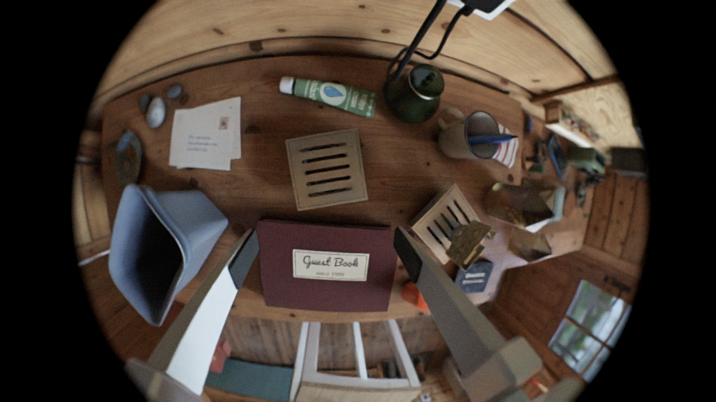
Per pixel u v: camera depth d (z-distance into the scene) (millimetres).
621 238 456
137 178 233
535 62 179
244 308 313
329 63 252
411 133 289
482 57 220
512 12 118
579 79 159
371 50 254
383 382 423
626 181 430
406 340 1474
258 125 258
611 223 530
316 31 204
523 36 140
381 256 294
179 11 96
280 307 292
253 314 318
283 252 274
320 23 186
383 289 307
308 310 299
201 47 180
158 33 110
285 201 286
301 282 287
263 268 275
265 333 1296
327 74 255
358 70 259
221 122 245
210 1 103
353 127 277
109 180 215
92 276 286
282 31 194
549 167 410
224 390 907
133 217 144
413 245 85
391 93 227
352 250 286
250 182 273
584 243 710
